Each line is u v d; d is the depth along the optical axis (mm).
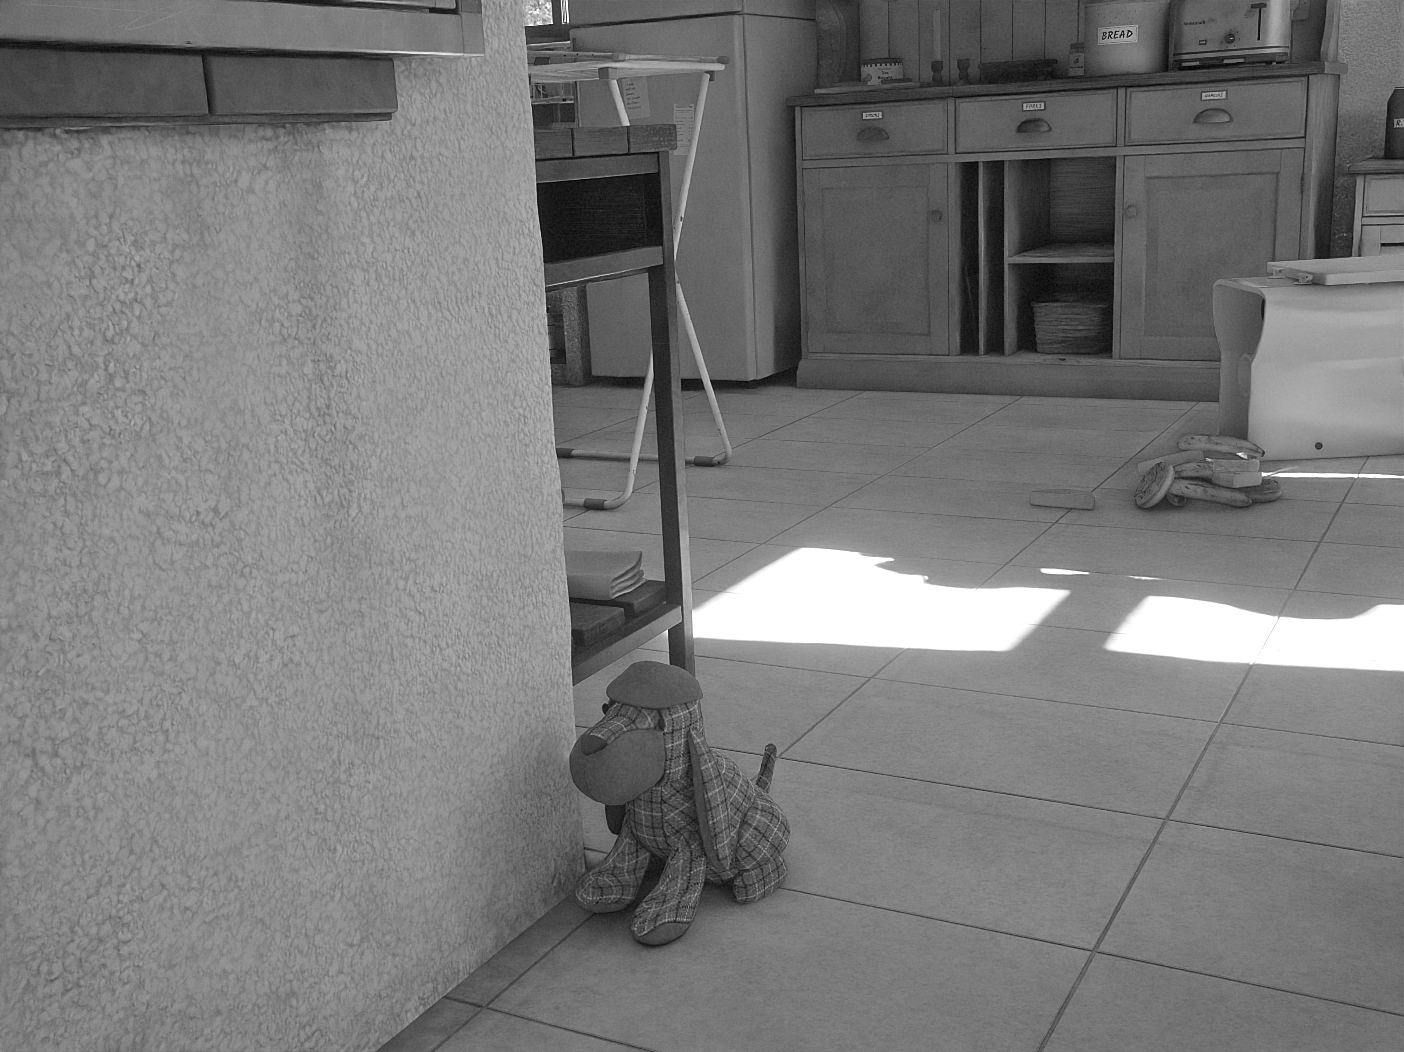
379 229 1374
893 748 2090
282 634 1304
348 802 1394
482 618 1553
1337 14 4445
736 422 4492
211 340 1212
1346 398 3631
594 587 1956
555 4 5872
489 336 1531
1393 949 1544
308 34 1192
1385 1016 1434
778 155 5009
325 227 1313
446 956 1541
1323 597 2641
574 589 1969
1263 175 4251
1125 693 2249
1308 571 2791
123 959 1183
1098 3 4384
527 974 1571
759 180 4903
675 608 1995
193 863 1236
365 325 1366
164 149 1158
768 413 4609
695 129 3632
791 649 2508
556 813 1701
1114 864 1740
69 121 1053
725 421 4516
